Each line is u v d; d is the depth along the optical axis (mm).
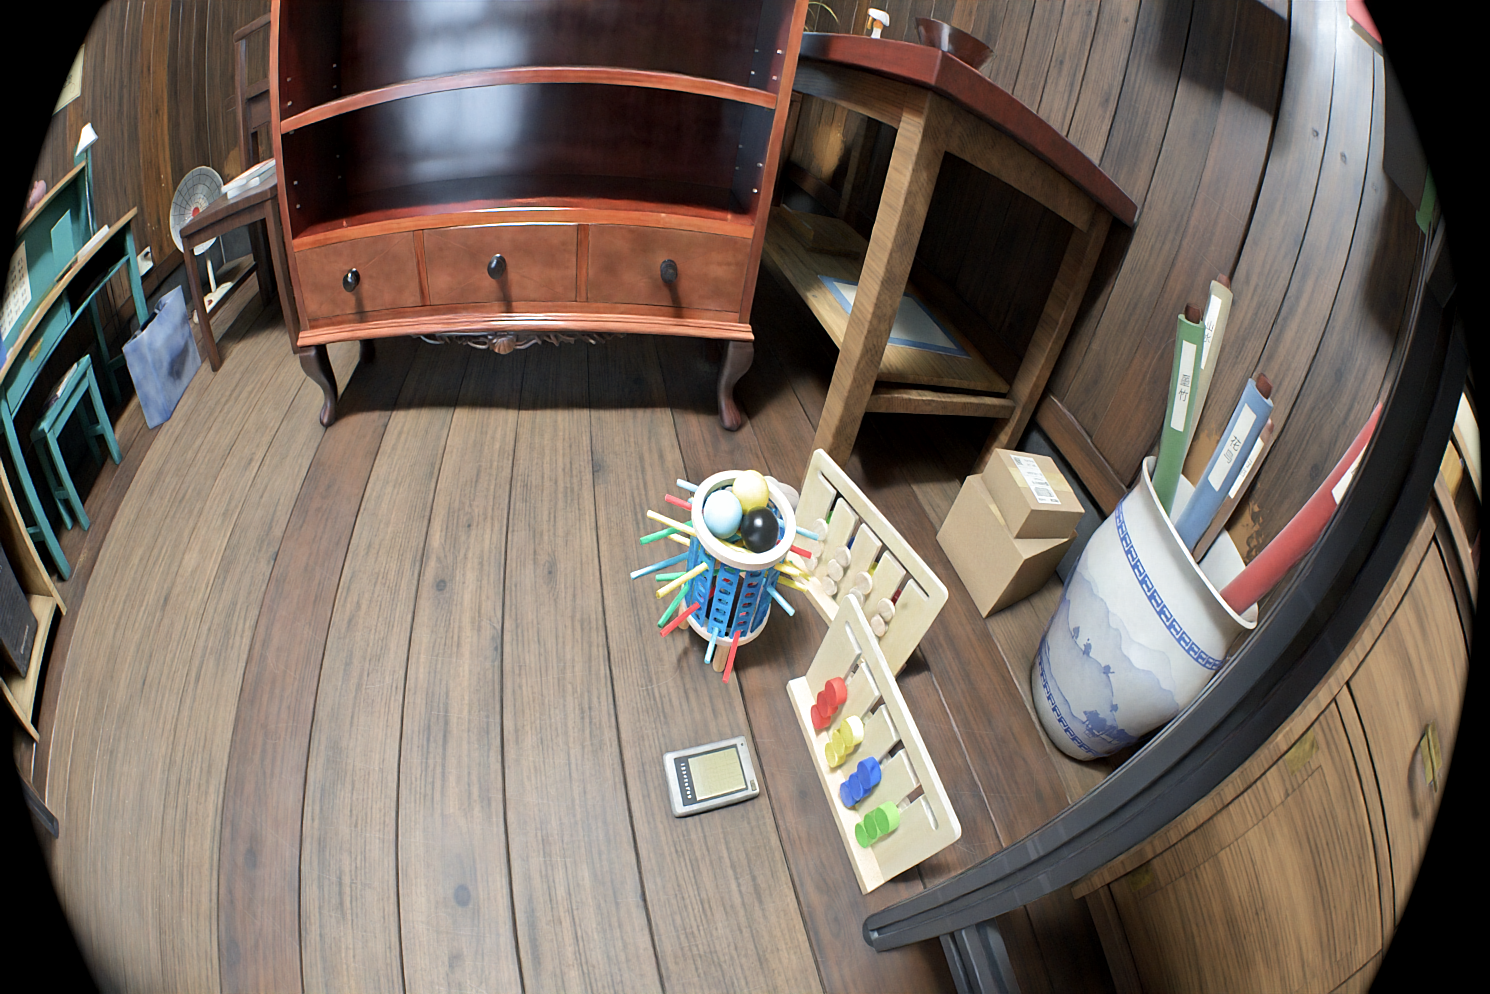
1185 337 408
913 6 1234
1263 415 300
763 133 789
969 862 573
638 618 758
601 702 653
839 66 743
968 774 670
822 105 1951
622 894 492
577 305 876
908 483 1138
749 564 575
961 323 1302
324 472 776
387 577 680
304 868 355
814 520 827
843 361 831
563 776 572
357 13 525
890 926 457
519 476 896
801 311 1656
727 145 968
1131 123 639
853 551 765
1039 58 832
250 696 453
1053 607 957
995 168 636
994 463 879
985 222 1169
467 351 1136
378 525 739
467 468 879
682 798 574
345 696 532
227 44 706
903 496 1095
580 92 826
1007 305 1141
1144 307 729
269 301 1153
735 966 458
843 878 549
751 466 1052
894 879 553
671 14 760
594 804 558
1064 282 842
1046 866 262
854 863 556
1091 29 646
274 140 458
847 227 1648
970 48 554
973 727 730
